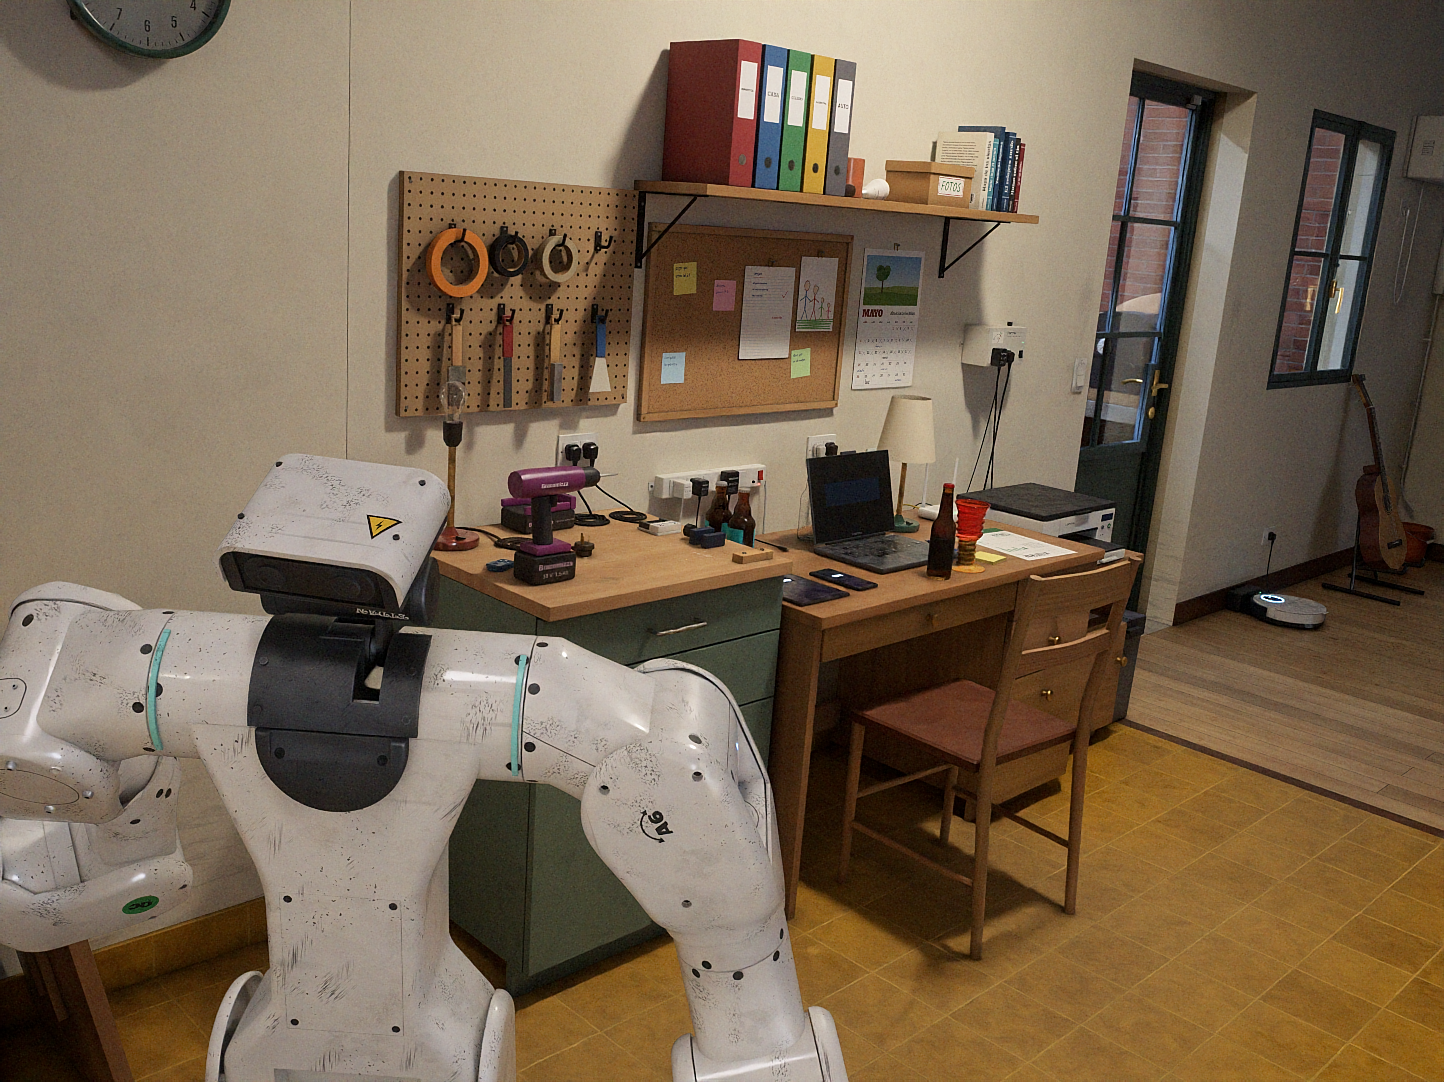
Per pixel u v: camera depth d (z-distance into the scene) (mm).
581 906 2665
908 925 3064
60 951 2042
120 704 863
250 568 822
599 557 2765
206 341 2439
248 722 861
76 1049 2259
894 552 3383
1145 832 3640
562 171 2913
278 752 868
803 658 2907
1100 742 4268
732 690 2844
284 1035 956
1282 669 5159
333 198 2552
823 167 3145
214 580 2555
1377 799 3980
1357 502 6369
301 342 2572
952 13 3724
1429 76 6313
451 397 2773
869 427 3878
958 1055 2594
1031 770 3692
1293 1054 2676
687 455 3380
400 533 820
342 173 2553
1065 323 4505
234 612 2600
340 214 2569
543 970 2709
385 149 2605
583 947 2696
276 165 2458
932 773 3374
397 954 929
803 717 2928
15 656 907
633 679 928
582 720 869
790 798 2988
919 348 3963
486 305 2828
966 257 4026
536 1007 2645
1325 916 3248
